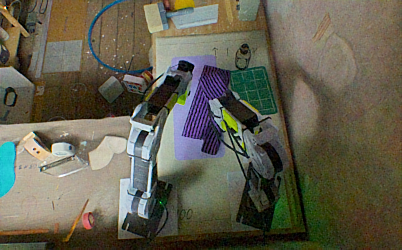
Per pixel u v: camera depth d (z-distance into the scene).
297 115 1.019
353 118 0.651
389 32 0.512
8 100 2.053
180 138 1.101
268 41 1.258
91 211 1.013
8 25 2.280
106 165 1.072
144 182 0.811
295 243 0.917
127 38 2.250
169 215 0.989
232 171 1.055
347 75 0.664
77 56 2.193
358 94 0.624
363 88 0.604
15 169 1.073
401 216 0.515
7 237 0.988
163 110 0.724
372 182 0.595
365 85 0.596
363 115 0.611
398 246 0.528
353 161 0.664
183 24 1.274
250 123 0.735
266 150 0.651
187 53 1.243
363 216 0.639
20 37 2.273
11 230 0.988
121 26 2.293
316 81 0.838
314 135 0.880
